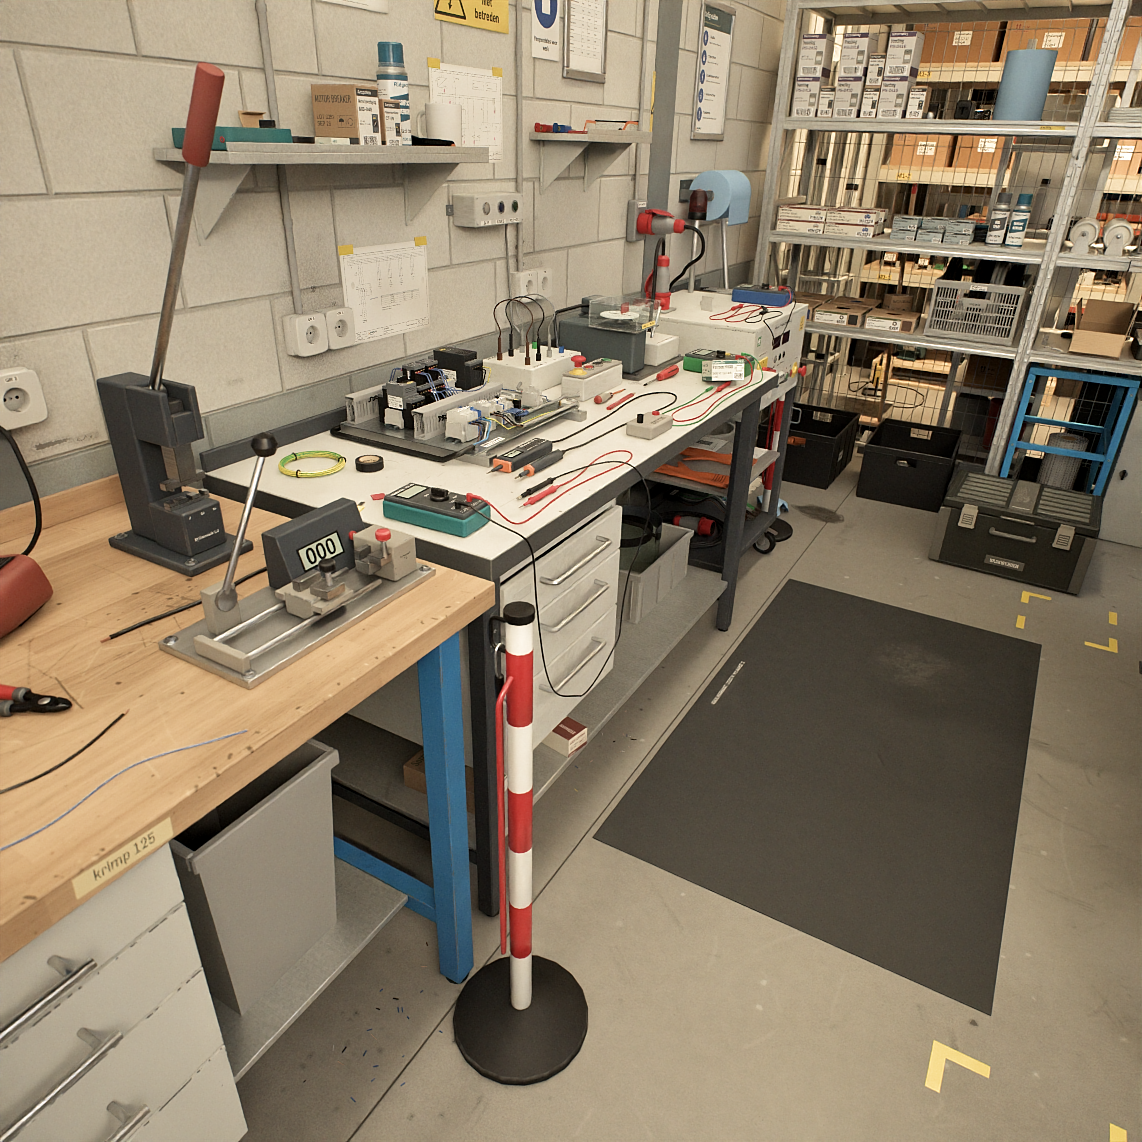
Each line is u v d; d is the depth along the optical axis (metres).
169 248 1.480
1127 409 3.359
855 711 2.489
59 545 1.331
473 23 1.996
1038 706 2.547
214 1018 1.060
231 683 1.013
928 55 5.210
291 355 1.779
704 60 3.110
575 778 2.197
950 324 3.534
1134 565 3.452
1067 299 3.853
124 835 0.791
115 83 1.330
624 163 2.799
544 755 1.972
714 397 2.229
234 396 1.679
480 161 1.862
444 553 1.380
